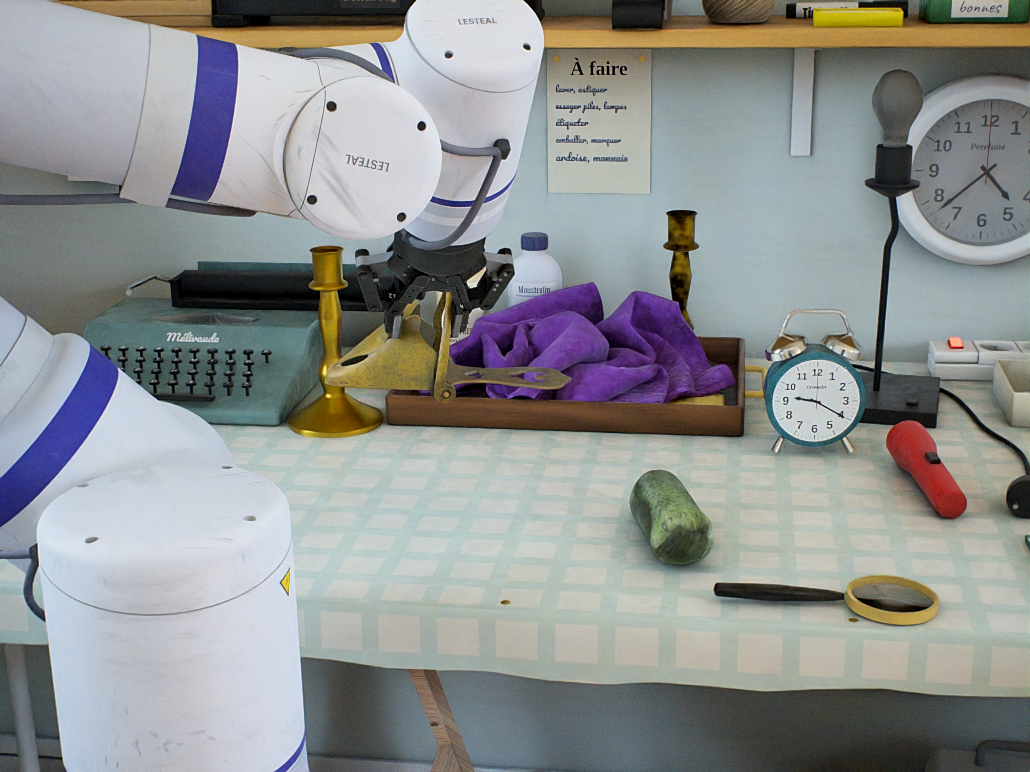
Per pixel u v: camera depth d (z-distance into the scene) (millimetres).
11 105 850
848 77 1846
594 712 2162
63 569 908
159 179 902
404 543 1398
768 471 1558
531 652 1266
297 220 2003
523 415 1685
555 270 1860
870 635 1219
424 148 922
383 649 1285
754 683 1242
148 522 929
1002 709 2069
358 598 1289
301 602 1287
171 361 1774
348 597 1291
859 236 1902
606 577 1321
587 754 2184
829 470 1558
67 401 1038
